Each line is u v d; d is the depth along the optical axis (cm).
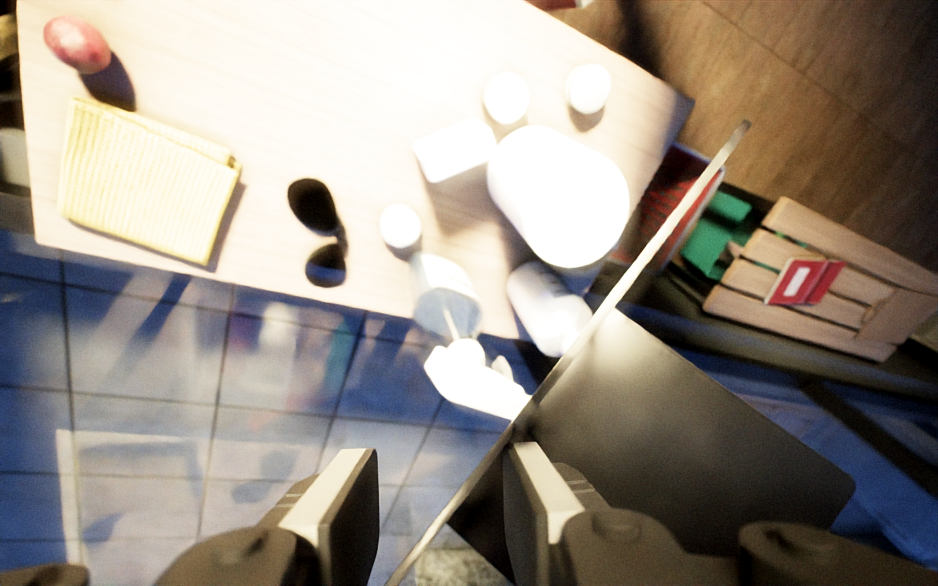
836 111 144.9
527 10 39.7
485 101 41.9
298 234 45.9
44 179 37.9
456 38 39.5
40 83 34.4
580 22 111.0
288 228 45.3
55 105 35.3
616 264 139.7
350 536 6.6
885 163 163.1
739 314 124.7
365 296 52.0
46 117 35.6
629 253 120.8
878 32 133.1
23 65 33.5
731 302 121.0
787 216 108.3
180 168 38.9
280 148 41.0
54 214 39.5
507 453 8.5
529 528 6.2
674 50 120.7
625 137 48.9
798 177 156.4
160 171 38.6
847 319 139.6
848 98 143.3
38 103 35.0
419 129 43.1
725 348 128.7
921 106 152.5
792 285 121.6
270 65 37.3
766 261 115.4
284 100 38.9
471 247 51.9
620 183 37.8
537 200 37.0
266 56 36.9
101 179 37.9
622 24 113.8
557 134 42.4
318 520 5.6
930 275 137.4
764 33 124.3
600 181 37.4
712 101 131.9
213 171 39.6
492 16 39.3
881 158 161.2
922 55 141.2
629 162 50.8
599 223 39.0
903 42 136.9
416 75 40.4
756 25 122.5
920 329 222.3
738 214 140.5
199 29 34.9
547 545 5.6
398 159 44.2
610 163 36.9
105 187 38.3
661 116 48.6
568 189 37.1
